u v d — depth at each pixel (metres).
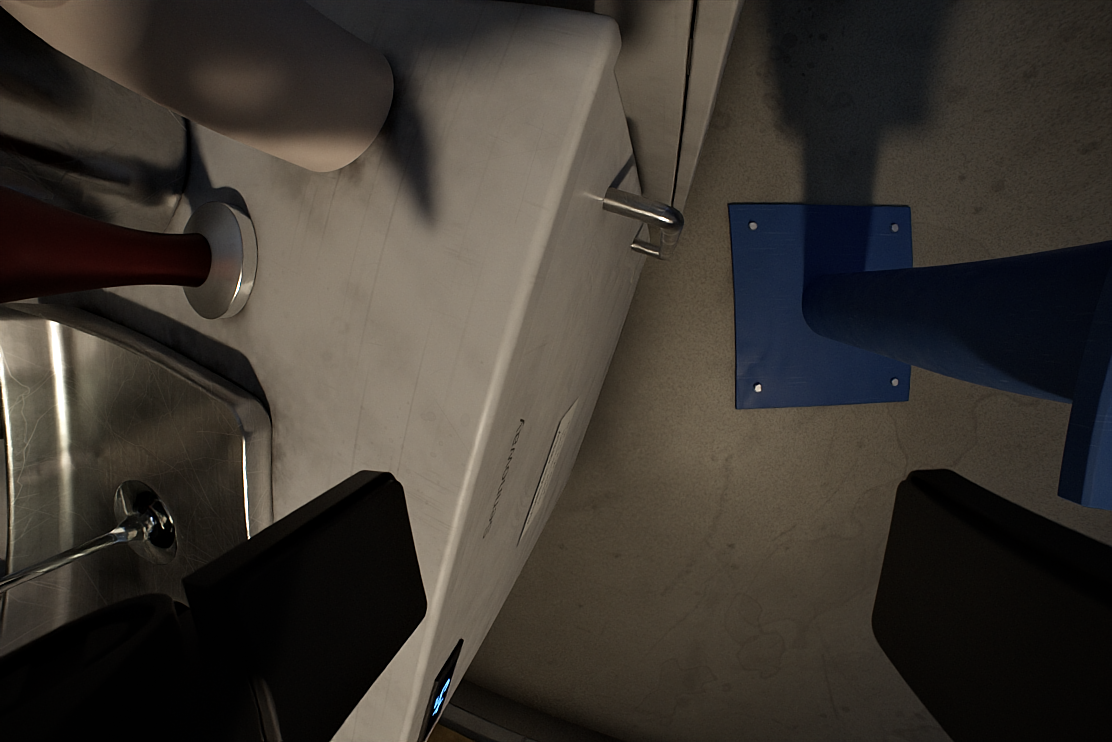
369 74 0.130
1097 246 0.285
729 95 0.861
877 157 0.800
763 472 0.983
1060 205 0.738
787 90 0.825
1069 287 0.269
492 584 0.370
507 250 0.150
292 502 0.197
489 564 0.311
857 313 0.600
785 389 0.931
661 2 0.159
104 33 0.078
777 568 1.008
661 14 0.169
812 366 0.907
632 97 0.288
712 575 1.052
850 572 0.960
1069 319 0.262
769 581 1.018
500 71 0.140
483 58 0.141
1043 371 0.281
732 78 0.851
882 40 0.757
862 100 0.786
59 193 0.152
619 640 1.148
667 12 0.166
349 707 0.051
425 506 0.176
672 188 0.533
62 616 0.274
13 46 0.139
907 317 0.446
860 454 0.916
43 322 0.219
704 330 0.967
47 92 0.142
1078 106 0.717
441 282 0.158
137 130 0.160
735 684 1.089
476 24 0.139
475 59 0.141
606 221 0.275
